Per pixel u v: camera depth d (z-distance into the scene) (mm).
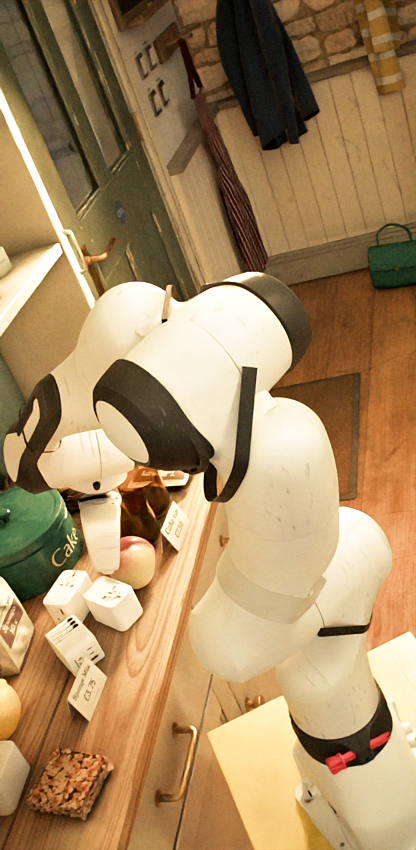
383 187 3989
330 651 1002
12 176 1605
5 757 1137
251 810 1155
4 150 1579
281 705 1279
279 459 745
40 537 1445
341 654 992
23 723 1248
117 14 3055
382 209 4051
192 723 1361
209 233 3547
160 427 721
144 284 845
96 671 1254
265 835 1119
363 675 1018
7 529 1491
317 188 4051
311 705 1011
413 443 2964
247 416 748
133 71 3163
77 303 1737
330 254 4208
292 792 1157
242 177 4090
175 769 1276
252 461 751
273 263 4297
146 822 1165
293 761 1195
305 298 4162
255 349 758
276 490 758
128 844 1064
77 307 1743
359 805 1027
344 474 2931
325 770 1057
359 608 969
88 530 1205
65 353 1814
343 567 949
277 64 3578
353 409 3245
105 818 1071
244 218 3834
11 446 1096
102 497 1284
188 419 729
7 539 1466
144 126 3135
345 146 3919
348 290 4080
